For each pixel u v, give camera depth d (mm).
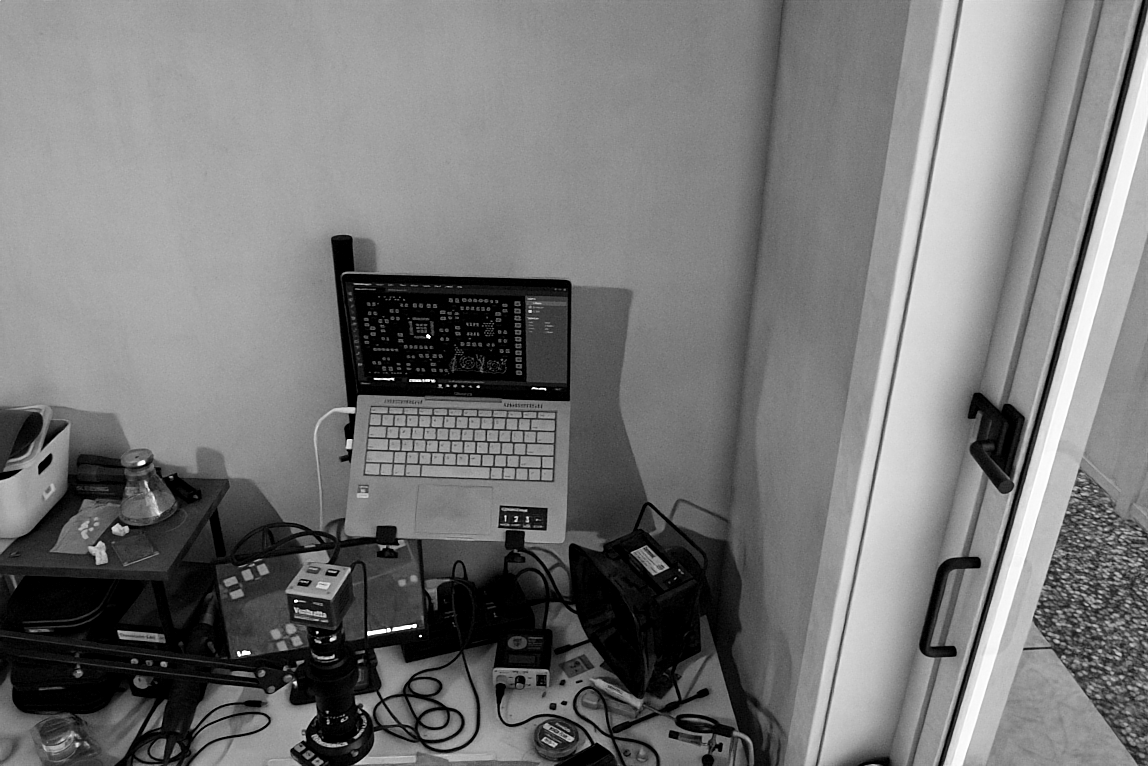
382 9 1232
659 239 1402
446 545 1623
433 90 1283
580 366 1487
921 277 851
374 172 1328
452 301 1262
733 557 1594
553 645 1554
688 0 1253
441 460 1332
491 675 1486
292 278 1389
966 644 949
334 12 1229
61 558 1270
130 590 1474
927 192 820
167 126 1279
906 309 869
